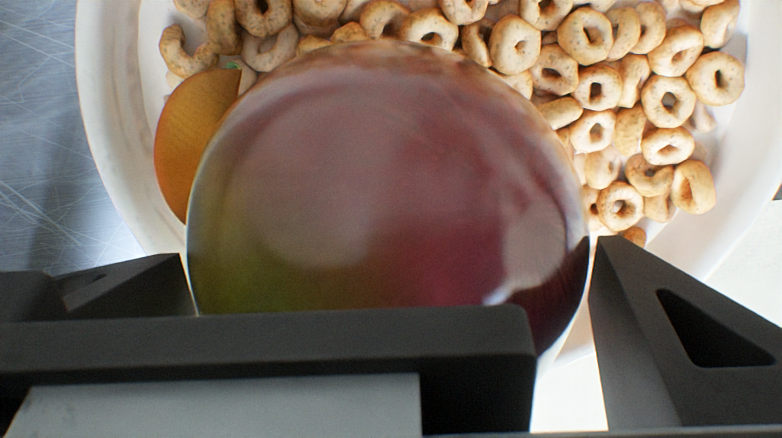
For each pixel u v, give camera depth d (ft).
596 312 0.420
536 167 0.354
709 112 0.567
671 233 0.615
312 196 0.326
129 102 0.528
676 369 0.316
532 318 0.349
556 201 0.358
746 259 0.817
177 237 0.575
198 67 0.511
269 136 0.347
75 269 0.799
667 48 0.517
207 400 0.221
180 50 0.507
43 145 0.717
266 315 0.240
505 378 0.228
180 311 0.415
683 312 0.362
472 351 0.221
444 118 0.339
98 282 0.338
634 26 0.506
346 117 0.337
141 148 0.547
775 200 0.780
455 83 0.359
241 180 0.346
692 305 0.354
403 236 0.318
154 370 0.225
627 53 0.539
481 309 0.237
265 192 0.336
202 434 0.210
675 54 0.540
